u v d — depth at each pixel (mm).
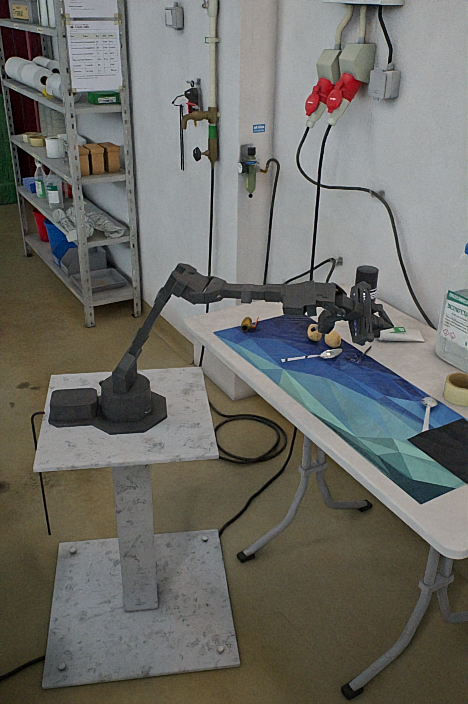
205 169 2835
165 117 3073
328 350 1890
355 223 2313
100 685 1831
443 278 2017
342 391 1720
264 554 2265
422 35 1879
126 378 1671
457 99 1825
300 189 2547
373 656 1923
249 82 2479
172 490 2548
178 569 2185
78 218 3464
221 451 2767
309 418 1611
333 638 1974
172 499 2503
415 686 1841
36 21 3491
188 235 3145
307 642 1961
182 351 3500
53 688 1821
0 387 3185
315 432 1561
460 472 1432
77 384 1875
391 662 1906
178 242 3262
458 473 1429
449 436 1548
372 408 1652
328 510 2461
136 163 3495
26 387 3189
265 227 2788
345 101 2083
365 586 2149
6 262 4630
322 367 1829
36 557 2239
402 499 1358
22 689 1818
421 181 2005
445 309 1813
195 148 2655
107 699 1795
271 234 2796
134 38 3170
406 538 2340
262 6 2384
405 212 2092
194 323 2061
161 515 2426
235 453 2757
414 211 2058
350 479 2620
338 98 2068
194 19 2632
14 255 4753
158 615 2023
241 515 2432
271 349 1917
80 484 2571
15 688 1820
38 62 4062
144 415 1720
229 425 2933
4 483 2570
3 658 1901
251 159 2558
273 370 1811
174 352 3516
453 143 1870
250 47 2424
